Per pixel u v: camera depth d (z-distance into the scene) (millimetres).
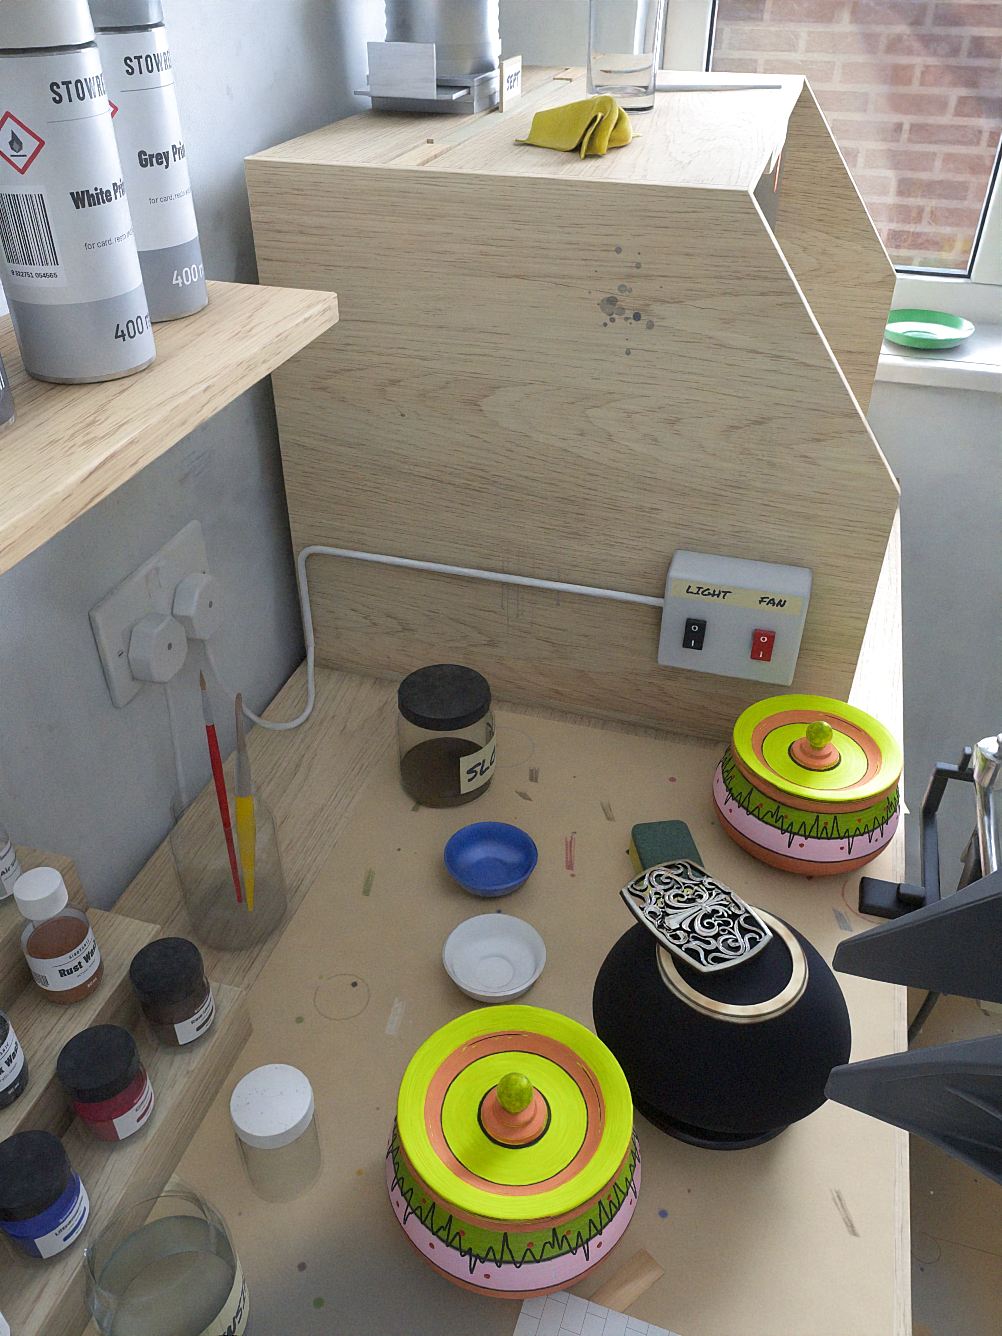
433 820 877
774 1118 597
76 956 601
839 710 854
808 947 646
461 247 773
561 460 847
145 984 615
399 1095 575
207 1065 653
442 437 866
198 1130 655
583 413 819
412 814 883
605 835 863
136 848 859
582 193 727
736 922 639
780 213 1232
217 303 630
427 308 807
